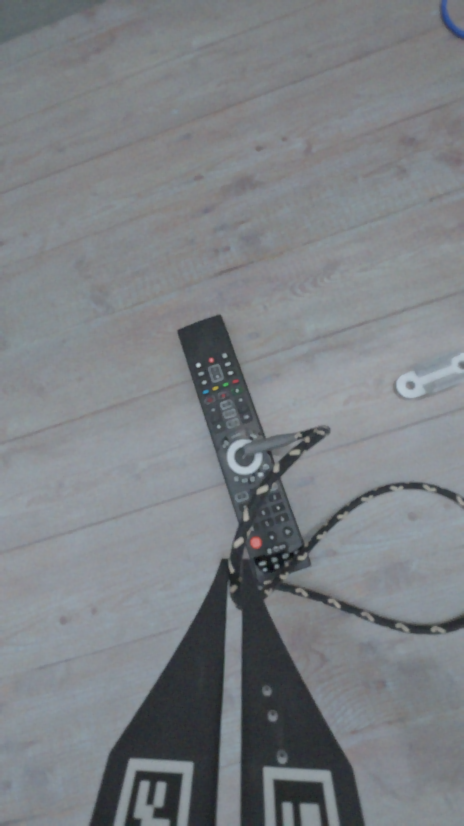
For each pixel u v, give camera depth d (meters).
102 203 0.399
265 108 0.398
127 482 0.326
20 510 0.334
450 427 0.300
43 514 0.330
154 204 0.390
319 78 0.398
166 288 0.365
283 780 0.095
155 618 0.298
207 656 0.128
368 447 0.305
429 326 0.321
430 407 0.305
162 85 0.426
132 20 0.457
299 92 0.397
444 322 0.320
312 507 0.300
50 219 0.404
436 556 0.280
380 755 0.257
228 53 0.423
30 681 0.300
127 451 0.332
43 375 0.362
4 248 0.404
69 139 0.427
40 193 0.414
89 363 0.358
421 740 0.256
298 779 0.095
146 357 0.351
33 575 0.319
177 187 0.391
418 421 0.304
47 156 0.426
